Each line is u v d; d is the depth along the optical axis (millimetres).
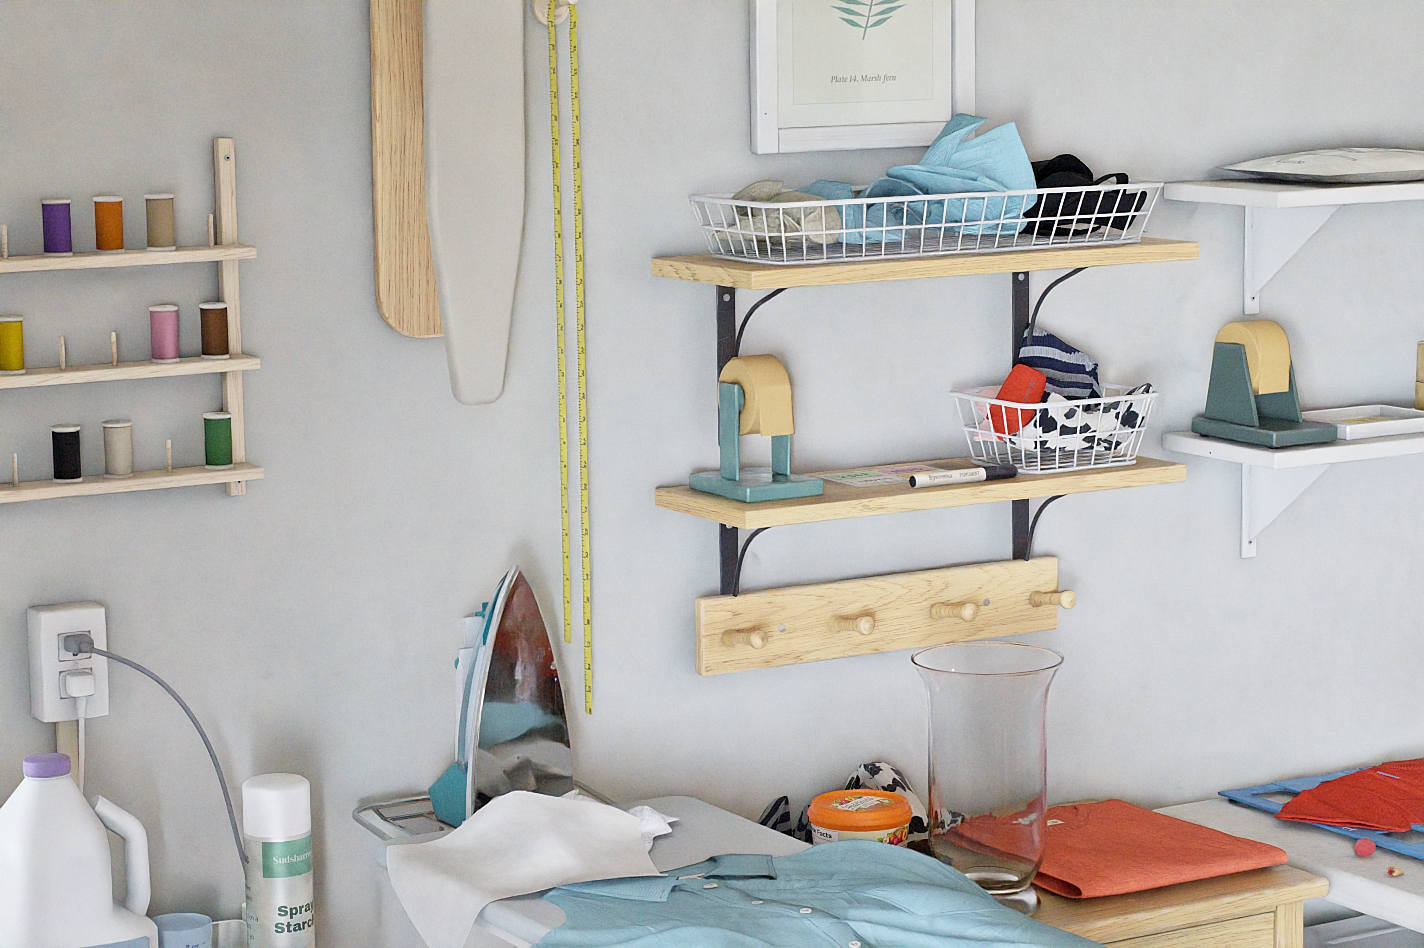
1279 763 4389
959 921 3081
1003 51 4033
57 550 3509
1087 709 4219
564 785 3615
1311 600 4382
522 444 3770
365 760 3719
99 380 3441
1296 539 4357
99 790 3565
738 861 3353
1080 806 4083
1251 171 4150
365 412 3668
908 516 4046
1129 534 4218
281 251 3595
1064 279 3968
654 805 3619
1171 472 3947
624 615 3863
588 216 3777
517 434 3765
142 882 3326
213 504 3591
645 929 3075
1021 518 4089
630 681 3878
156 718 3588
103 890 3249
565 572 3777
